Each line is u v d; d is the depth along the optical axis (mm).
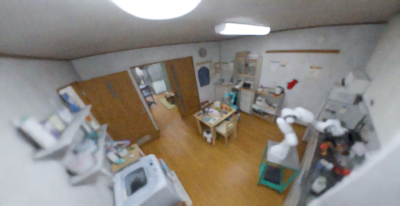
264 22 1298
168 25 940
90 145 884
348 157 1080
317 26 1777
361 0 557
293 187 1355
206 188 1778
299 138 2440
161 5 319
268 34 2462
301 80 2364
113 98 2009
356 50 1533
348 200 395
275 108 2888
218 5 637
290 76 2504
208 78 3877
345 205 411
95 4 376
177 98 3378
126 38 1143
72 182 669
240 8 728
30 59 750
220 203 1568
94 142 1033
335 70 1854
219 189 1743
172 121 3703
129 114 2313
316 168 1088
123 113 2221
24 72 650
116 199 971
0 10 253
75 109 1013
